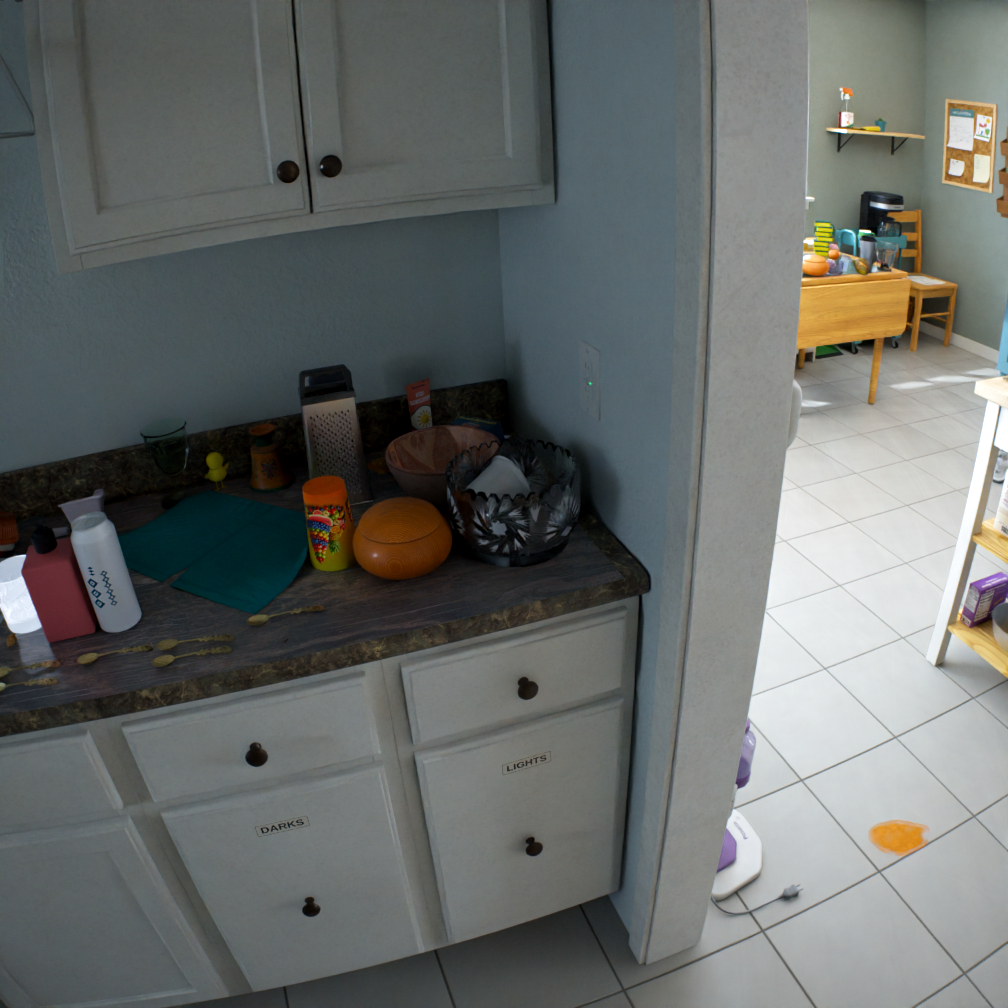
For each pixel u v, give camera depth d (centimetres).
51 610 101.4
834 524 297.7
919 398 413.3
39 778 95.0
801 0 72.3
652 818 125.7
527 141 111.9
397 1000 140.4
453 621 106.4
